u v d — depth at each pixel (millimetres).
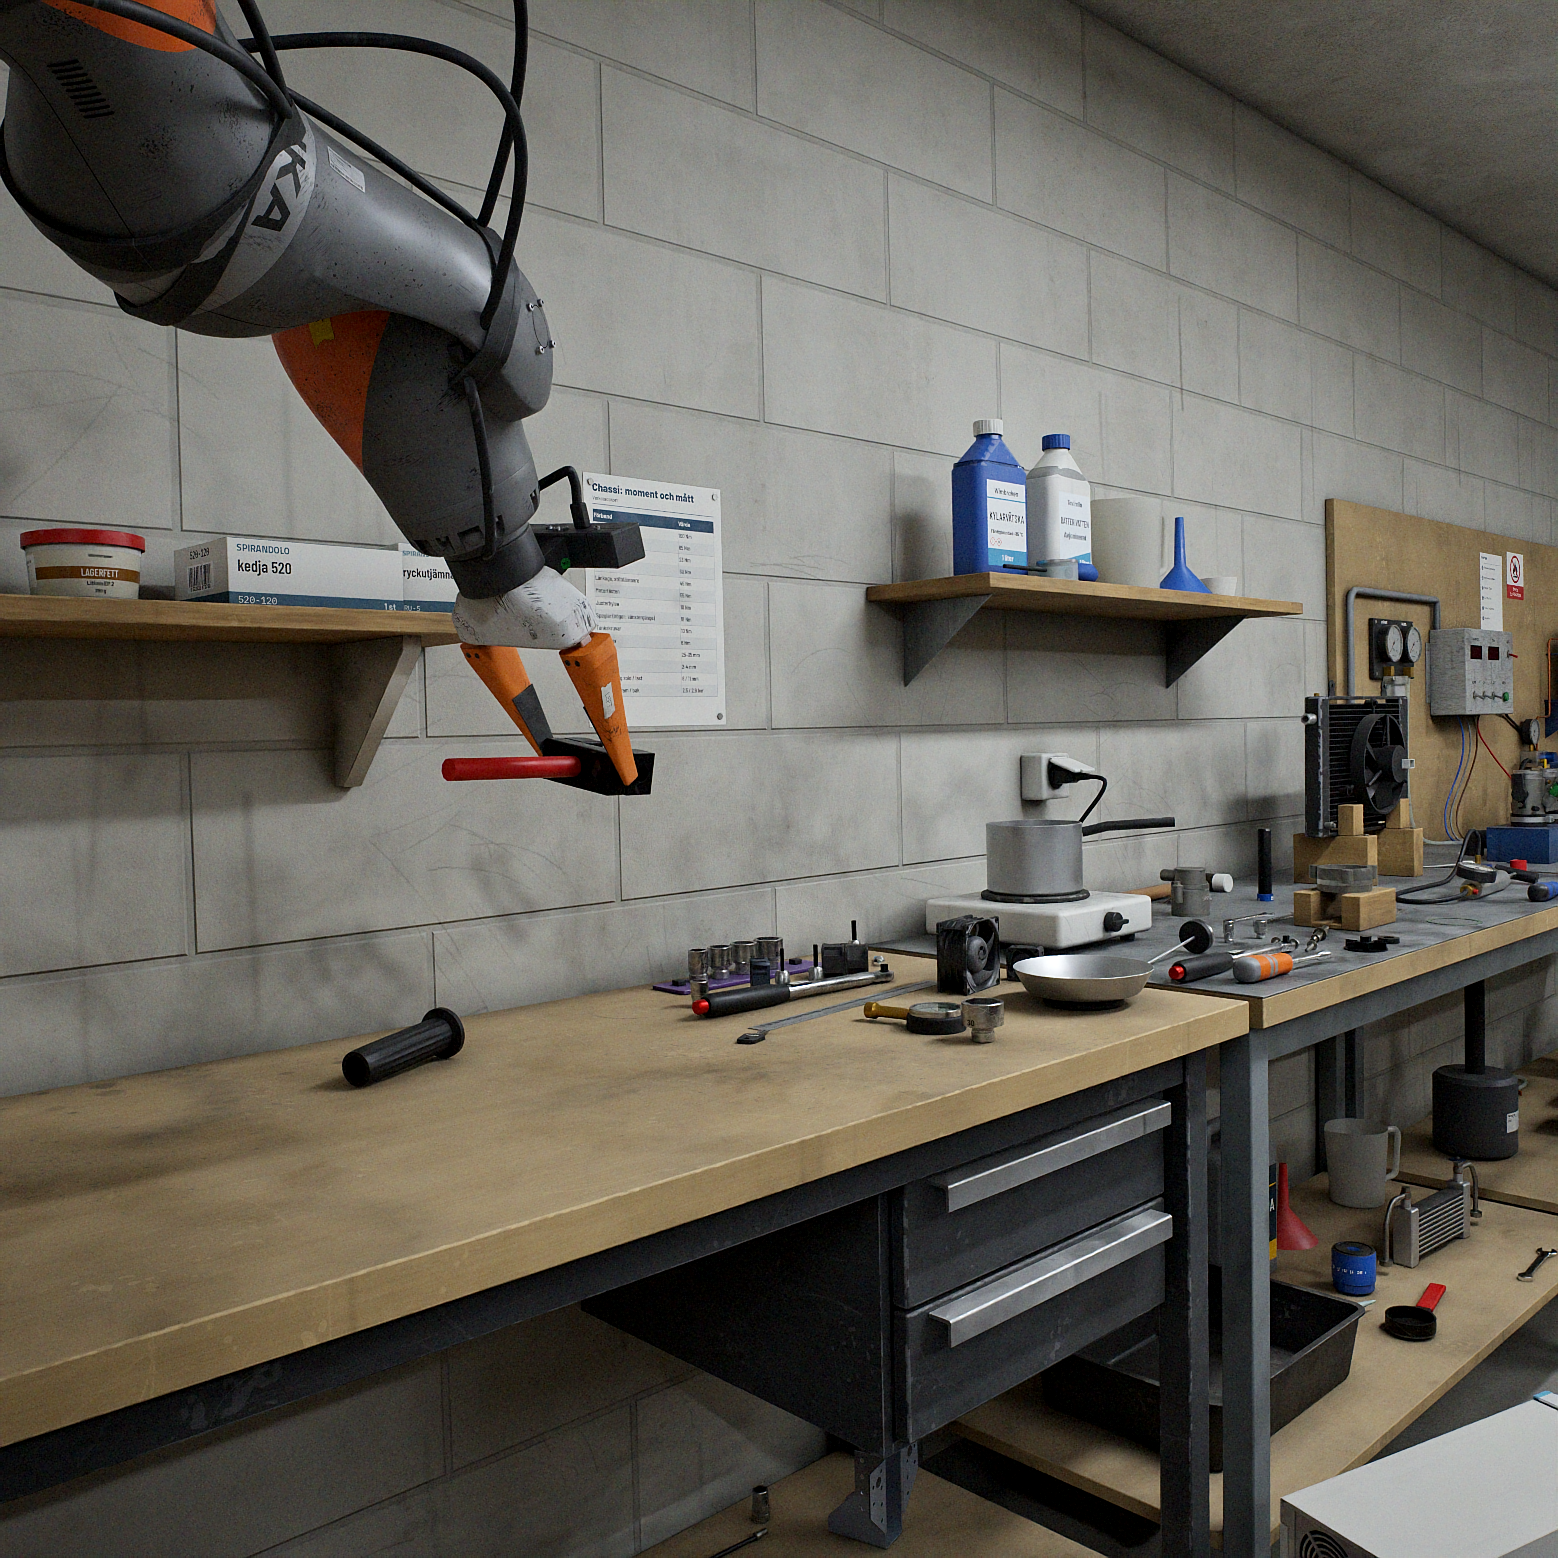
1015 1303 1270
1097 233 2334
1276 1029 1585
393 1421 1455
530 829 1570
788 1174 1022
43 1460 716
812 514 1874
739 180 1782
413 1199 913
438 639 1368
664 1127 1069
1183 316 2522
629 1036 1393
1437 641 3217
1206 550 2579
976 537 1895
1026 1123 1294
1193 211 2546
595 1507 1634
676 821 1715
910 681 1995
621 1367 1660
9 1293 765
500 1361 1544
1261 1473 1560
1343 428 2970
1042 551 2009
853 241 1927
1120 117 2382
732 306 1774
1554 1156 2921
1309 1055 2872
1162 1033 1372
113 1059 1262
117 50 571
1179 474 2513
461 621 1000
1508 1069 3659
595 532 976
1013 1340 1311
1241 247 2668
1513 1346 2610
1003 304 2158
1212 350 2593
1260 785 2722
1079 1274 1339
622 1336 1661
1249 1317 1547
